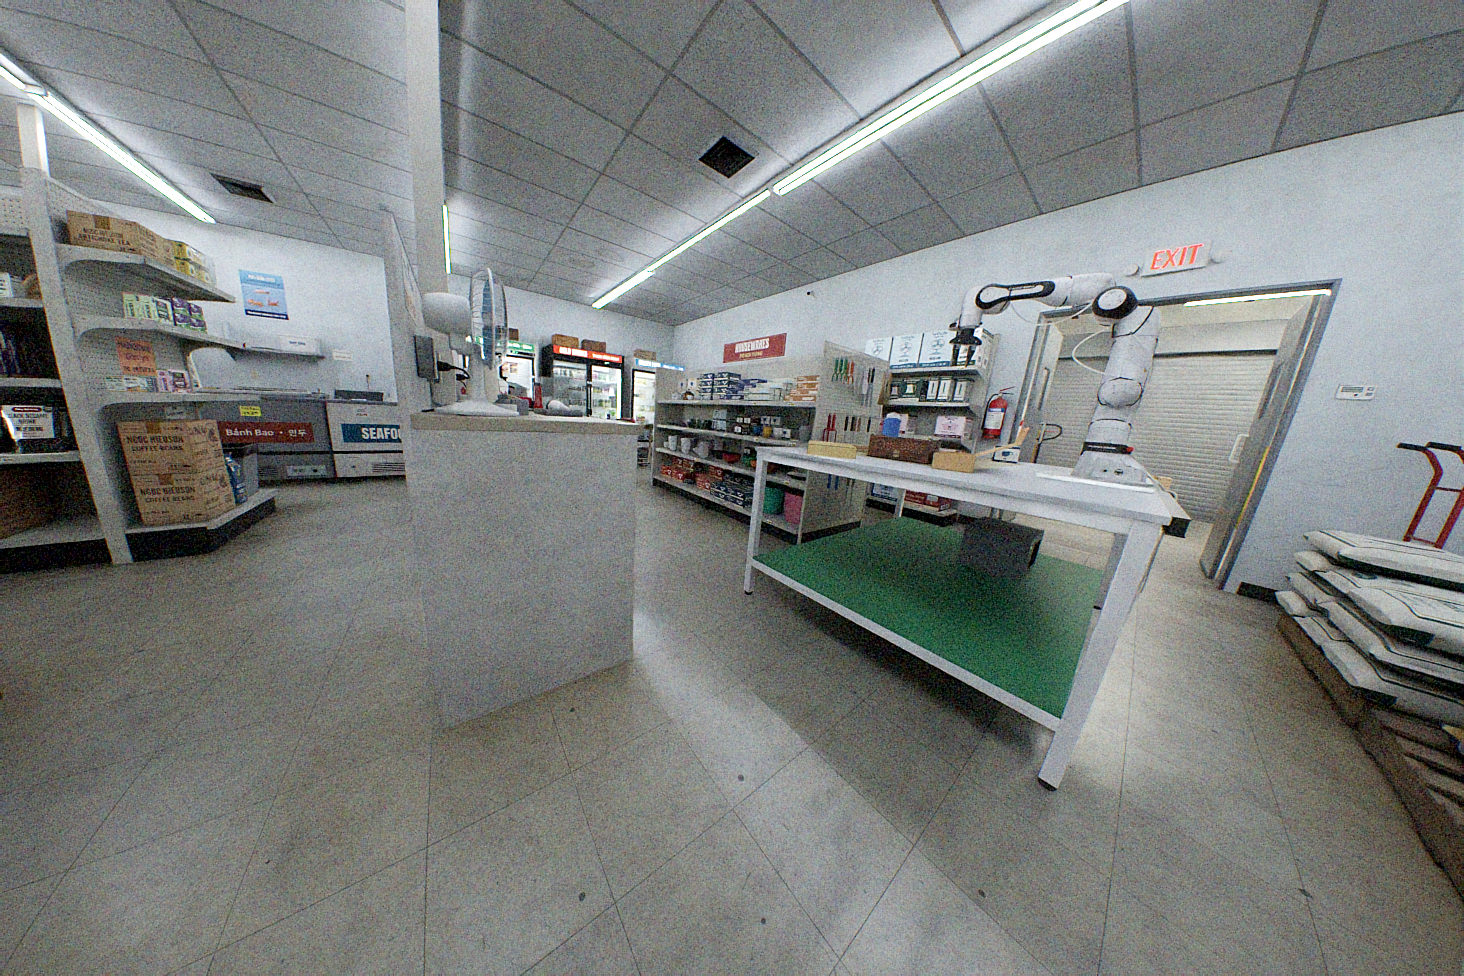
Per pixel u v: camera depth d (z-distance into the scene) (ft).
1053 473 4.472
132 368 5.622
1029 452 12.279
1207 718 3.894
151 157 9.071
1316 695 4.356
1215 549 8.470
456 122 7.984
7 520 4.618
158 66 6.268
